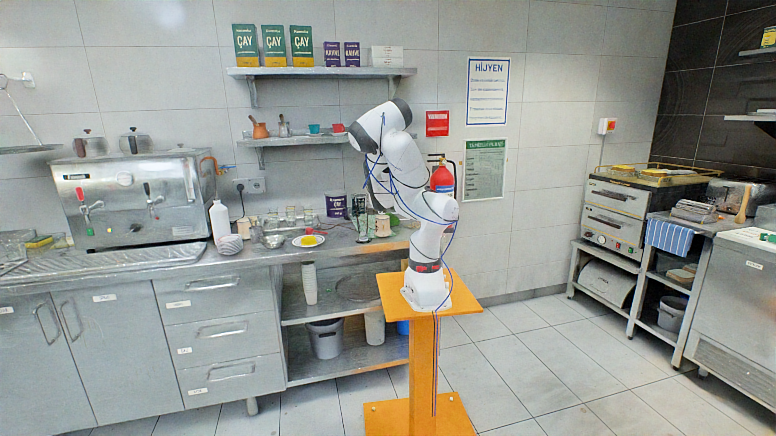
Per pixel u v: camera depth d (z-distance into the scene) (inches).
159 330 55.42
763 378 58.09
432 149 83.70
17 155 62.78
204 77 67.29
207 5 64.10
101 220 56.92
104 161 54.57
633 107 95.57
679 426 60.85
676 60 91.62
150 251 55.98
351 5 70.42
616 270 92.63
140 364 56.16
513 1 78.69
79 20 59.74
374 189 52.44
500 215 94.05
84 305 51.40
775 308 55.49
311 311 65.92
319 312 65.52
